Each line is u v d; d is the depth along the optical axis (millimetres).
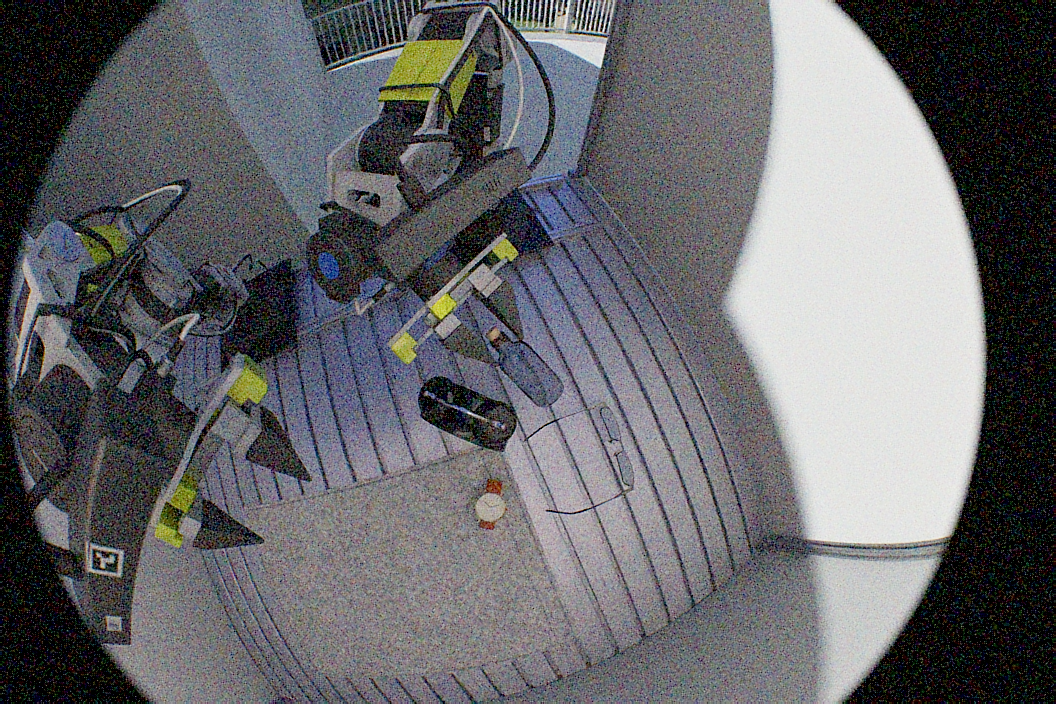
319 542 376
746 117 205
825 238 184
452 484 416
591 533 396
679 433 443
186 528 109
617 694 220
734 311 383
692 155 326
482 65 235
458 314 502
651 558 379
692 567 367
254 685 199
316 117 1781
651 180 437
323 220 188
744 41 122
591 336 493
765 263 293
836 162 121
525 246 515
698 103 258
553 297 514
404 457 430
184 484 107
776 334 312
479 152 353
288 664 277
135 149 272
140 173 358
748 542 378
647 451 435
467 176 163
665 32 209
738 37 124
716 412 453
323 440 433
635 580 368
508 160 174
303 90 1423
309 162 1361
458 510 404
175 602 186
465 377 469
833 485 222
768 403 355
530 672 313
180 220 649
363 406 462
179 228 670
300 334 468
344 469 420
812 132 130
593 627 342
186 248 765
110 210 74
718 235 357
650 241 518
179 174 505
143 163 342
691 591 352
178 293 187
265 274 501
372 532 388
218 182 656
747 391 399
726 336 417
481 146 344
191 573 276
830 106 83
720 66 183
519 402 458
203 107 381
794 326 276
